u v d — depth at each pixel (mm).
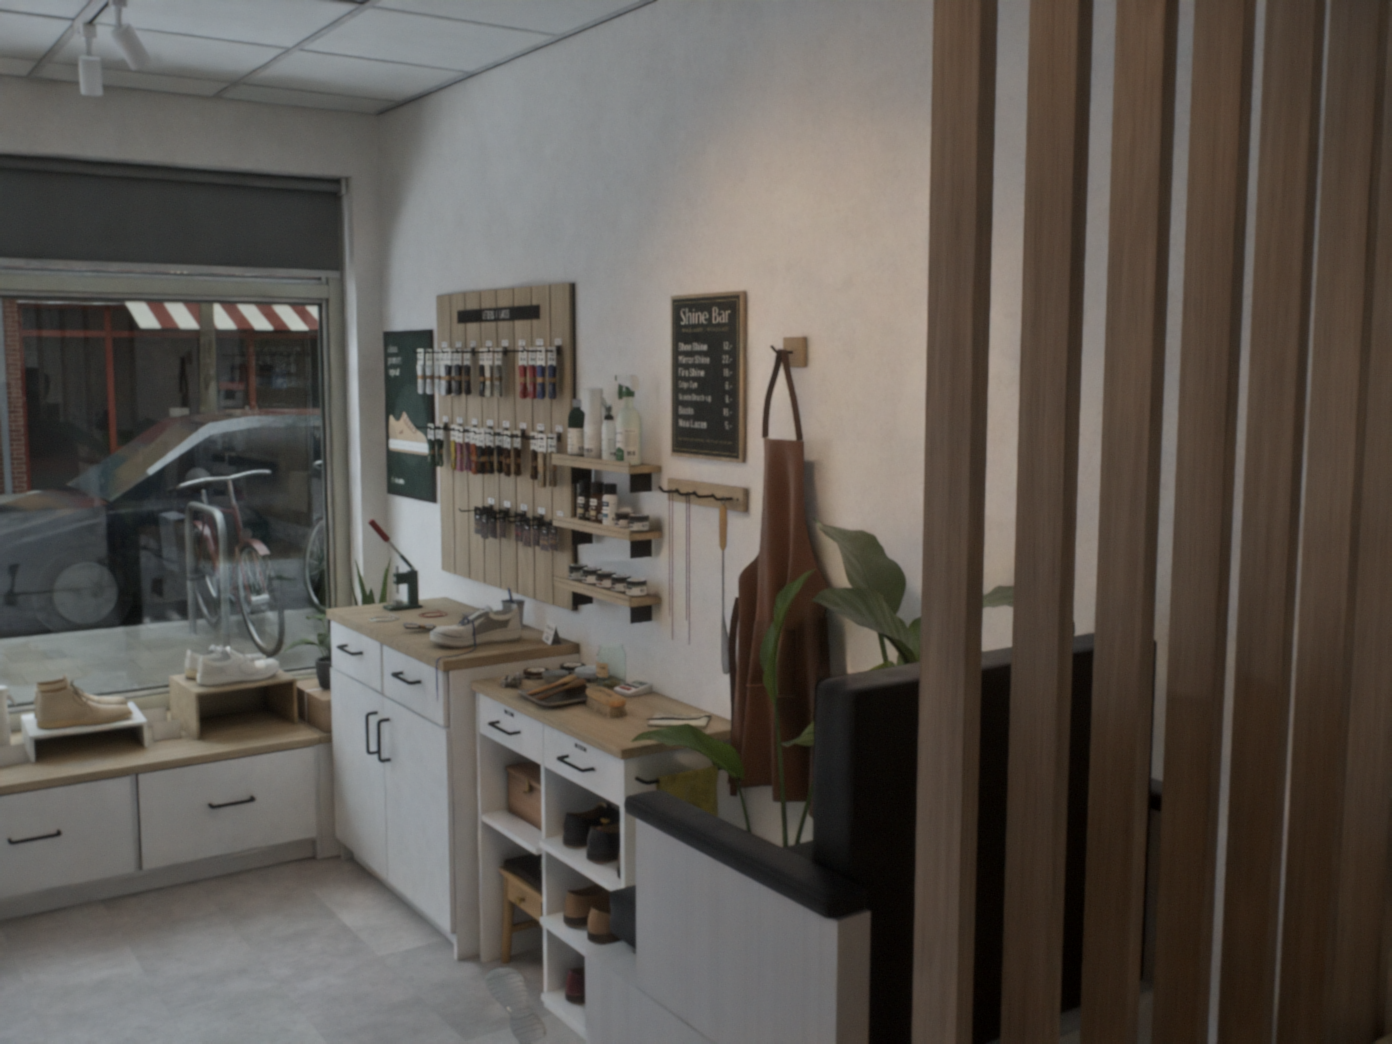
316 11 3628
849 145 2938
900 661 2406
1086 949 1608
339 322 5280
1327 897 1794
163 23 3755
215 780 4513
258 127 4915
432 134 4747
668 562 3647
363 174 5151
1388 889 1876
